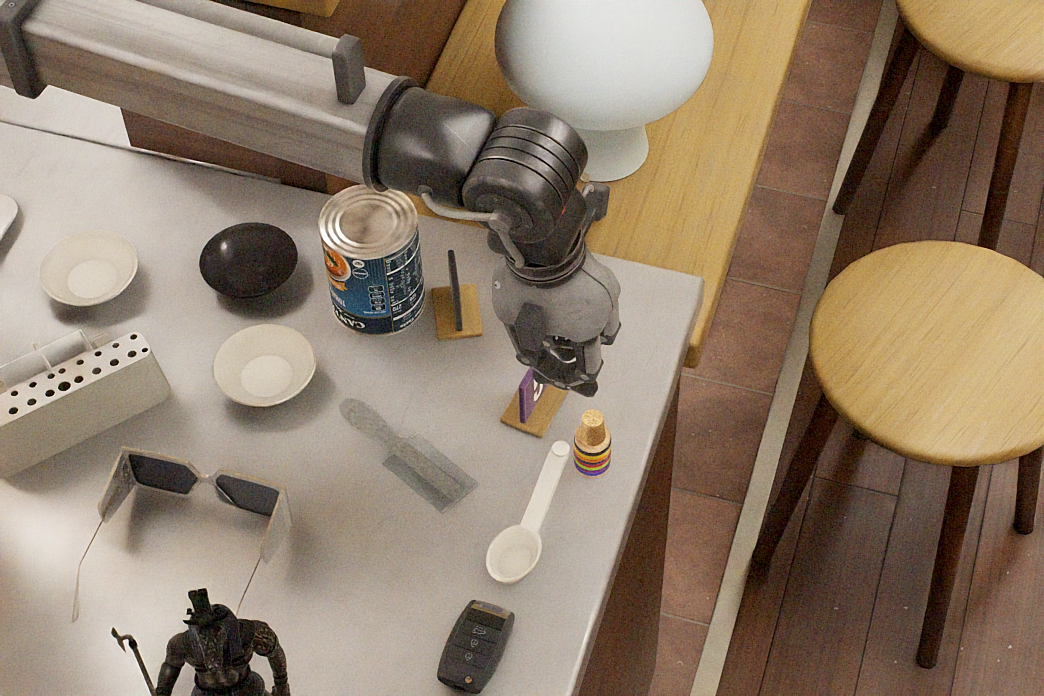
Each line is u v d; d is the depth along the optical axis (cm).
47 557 151.7
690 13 176.8
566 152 122.0
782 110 299.6
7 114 182.8
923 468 257.0
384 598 148.9
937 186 289.0
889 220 284.9
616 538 152.1
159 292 168.7
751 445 259.8
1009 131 251.3
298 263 170.5
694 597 245.1
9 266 170.8
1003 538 250.0
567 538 152.1
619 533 152.4
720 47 202.9
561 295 130.8
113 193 176.2
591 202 136.7
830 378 210.3
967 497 213.4
